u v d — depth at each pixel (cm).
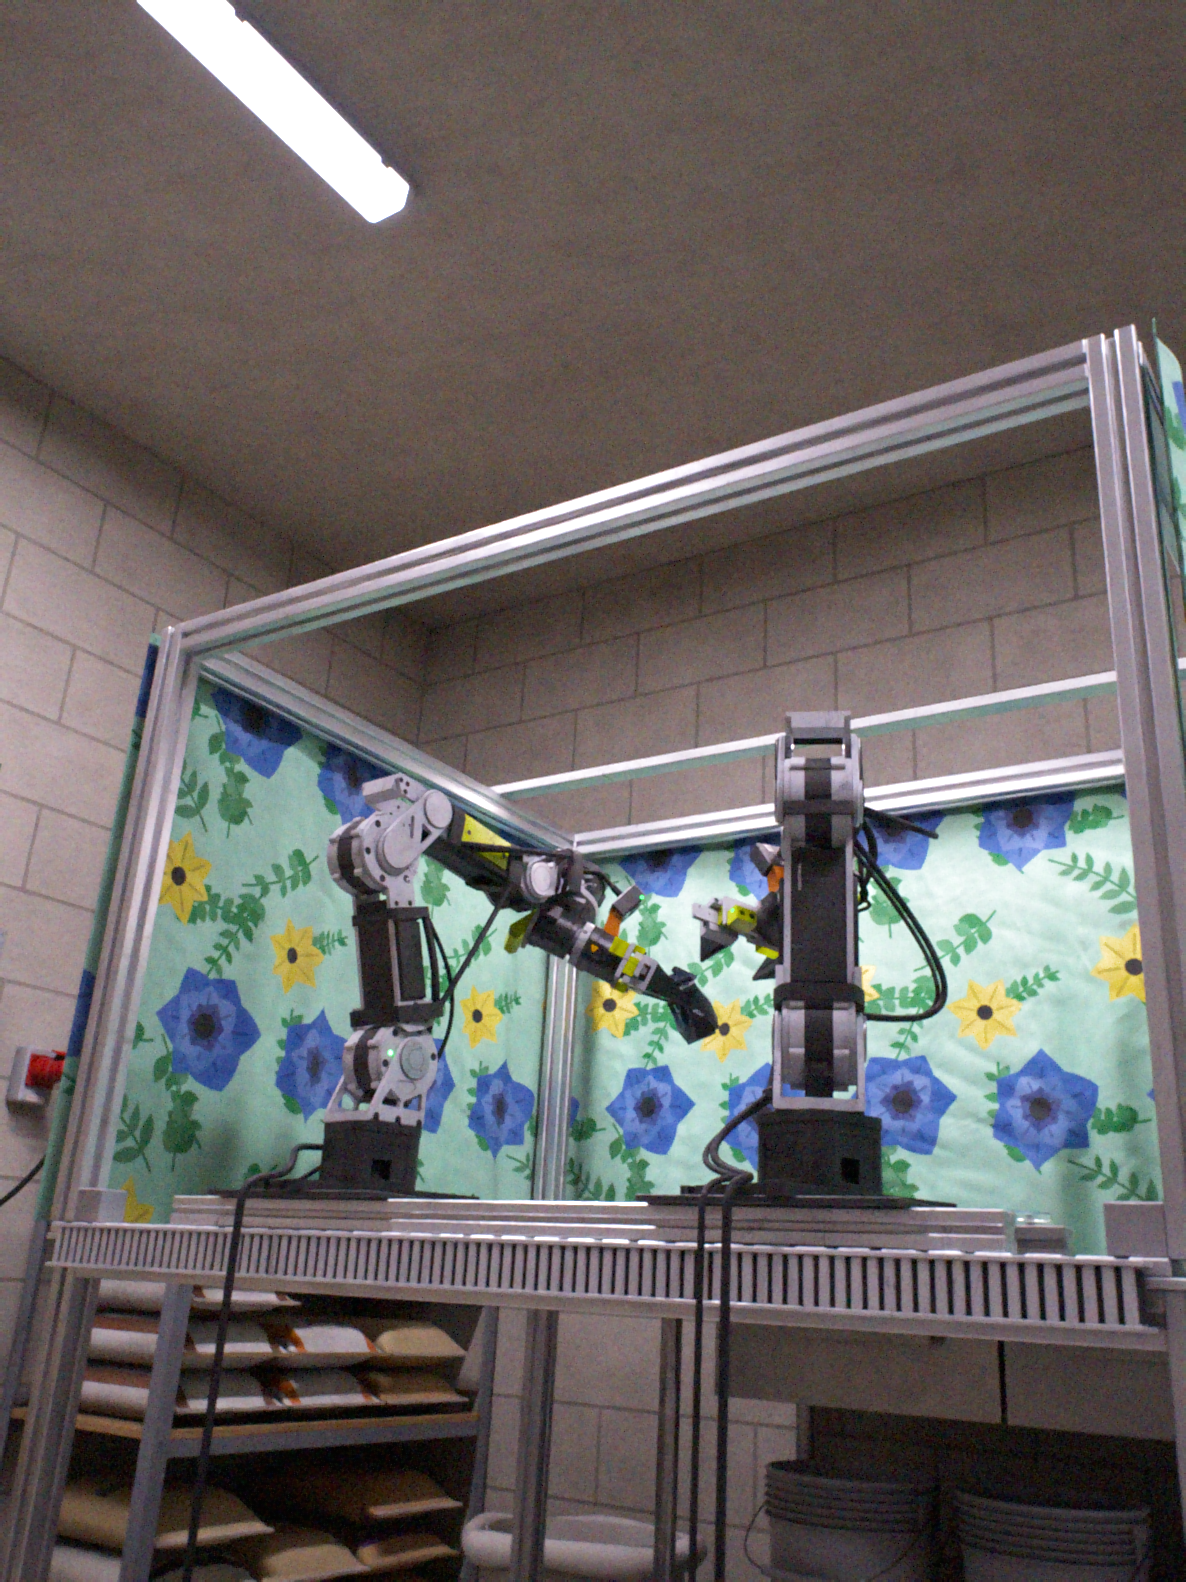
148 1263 135.7
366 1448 341.3
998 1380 204.0
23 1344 274.7
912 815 217.2
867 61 225.8
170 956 171.4
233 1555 273.5
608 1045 233.7
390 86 236.0
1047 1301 88.9
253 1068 179.5
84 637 319.7
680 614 374.4
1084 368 114.2
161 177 258.6
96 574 325.5
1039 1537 205.9
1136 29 217.5
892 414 124.0
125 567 333.1
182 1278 137.9
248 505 367.0
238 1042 178.7
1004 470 331.5
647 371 304.5
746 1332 228.4
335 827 200.8
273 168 254.9
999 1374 204.3
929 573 333.8
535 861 166.0
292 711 190.6
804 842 127.2
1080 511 316.3
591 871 174.2
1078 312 279.0
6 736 298.3
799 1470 249.3
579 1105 234.7
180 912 173.8
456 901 222.7
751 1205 107.1
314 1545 281.3
